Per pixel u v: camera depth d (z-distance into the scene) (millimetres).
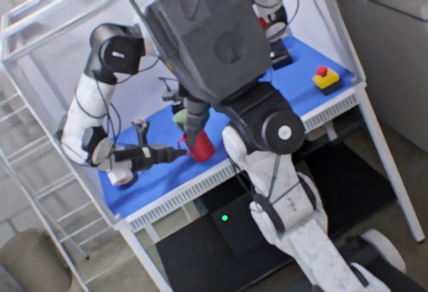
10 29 2178
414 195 2869
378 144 2397
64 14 2598
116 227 2236
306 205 2080
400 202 2533
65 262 3637
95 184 2386
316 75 2336
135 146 2137
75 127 1772
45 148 3376
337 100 2251
